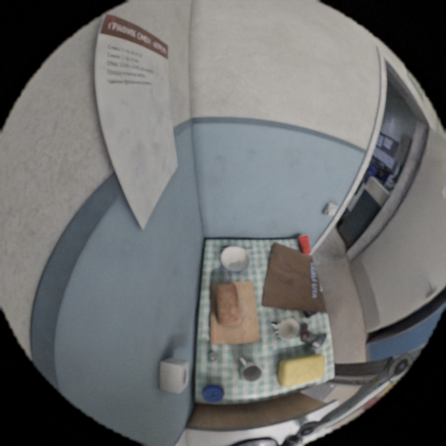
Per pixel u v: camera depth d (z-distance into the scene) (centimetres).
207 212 79.6
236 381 34.6
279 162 57.7
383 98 20.2
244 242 87.3
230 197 72.2
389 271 75.6
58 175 5.6
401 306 43.2
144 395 8.4
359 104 30.4
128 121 12.2
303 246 79.4
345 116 37.2
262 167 60.0
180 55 20.7
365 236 124.8
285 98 38.0
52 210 5.4
